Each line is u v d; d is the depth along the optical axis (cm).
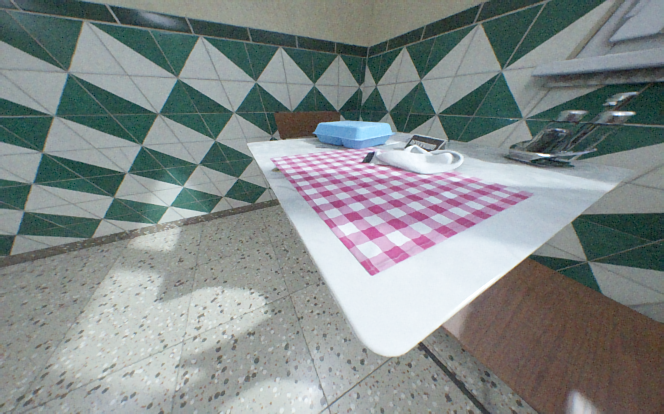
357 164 34.5
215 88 69.1
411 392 46.9
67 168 67.4
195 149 81.8
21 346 55.6
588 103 38.7
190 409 44.2
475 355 26.4
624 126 36.2
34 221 75.0
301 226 17.1
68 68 51.6
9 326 60.6
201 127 76.5
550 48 40.0
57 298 69.3
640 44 33.1
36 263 84.5
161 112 67.4
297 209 19.9
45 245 83.8
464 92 57.3
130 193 83.4
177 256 88.5
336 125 45.6
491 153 42.7
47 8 44.0
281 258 87.5
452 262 13.2
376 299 10.7
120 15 49.0
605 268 46.5
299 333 58.9
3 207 67.5
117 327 60.4
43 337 57.8
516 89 47.2
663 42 31.4
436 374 50.1
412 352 54.5
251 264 84.2
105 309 65.7
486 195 22.9
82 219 82.6
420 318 9.8
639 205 38.4
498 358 25.9
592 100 38.2
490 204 20.8
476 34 49.4
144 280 76.5
